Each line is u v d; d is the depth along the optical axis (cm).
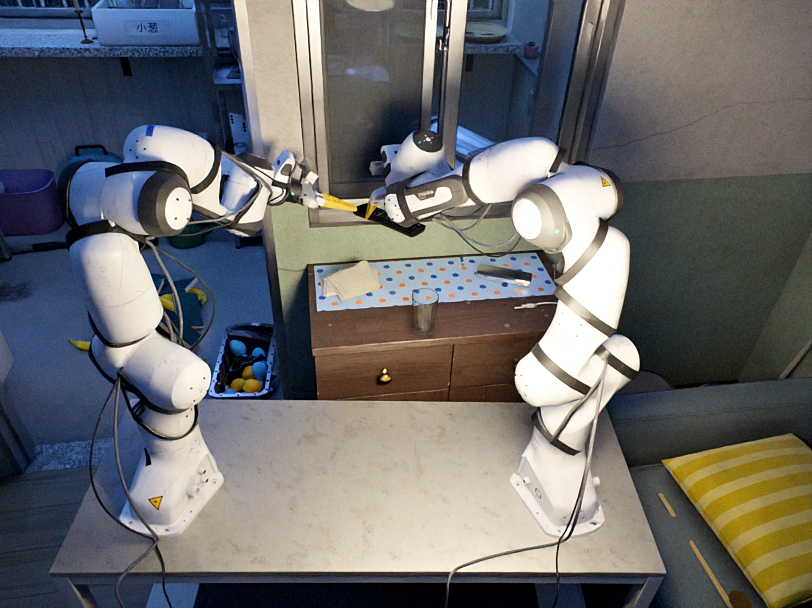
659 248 198.7
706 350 232.7
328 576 121.6
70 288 298.8
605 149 173.6
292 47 144.0
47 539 195.5
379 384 163.6
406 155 135.4
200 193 116.1
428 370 163.3
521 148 108.4
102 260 95.3
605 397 119.1
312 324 158.8
